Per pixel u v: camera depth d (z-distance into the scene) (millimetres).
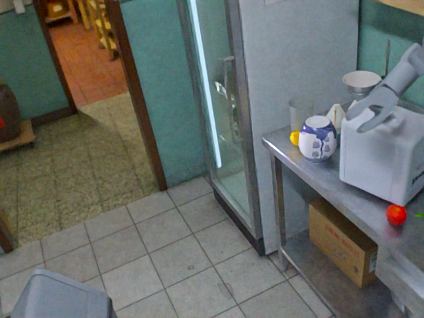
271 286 2251
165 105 2739
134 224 2804
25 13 3660
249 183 2073
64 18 7446
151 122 2755
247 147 1952
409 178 1286
